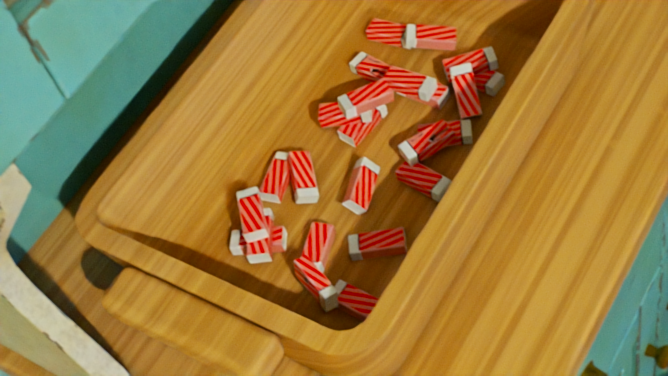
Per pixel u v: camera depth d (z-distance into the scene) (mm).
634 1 914
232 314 695
